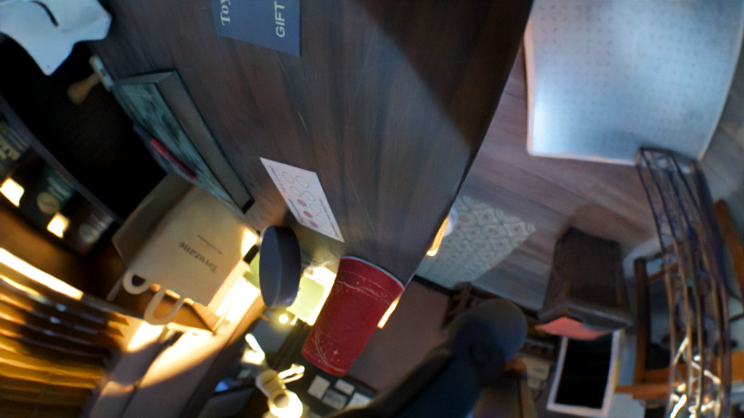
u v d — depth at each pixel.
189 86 0.136
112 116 0.290
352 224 0.176
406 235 0.150
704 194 0.219
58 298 0.256
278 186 0.189
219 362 0.871
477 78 0.059
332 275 0.337
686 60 0.172
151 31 0.103
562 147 0.558
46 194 0.164
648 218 0.614
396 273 0.214
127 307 0.317
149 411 0.496
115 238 0.252
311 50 0.077
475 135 0.074
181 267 0.309
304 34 0.073
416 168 0.101
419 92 0.072
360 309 0.204
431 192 0.107
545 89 0.476
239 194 0.235
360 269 0.221
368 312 0.205
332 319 0.200
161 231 0.262
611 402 0.540
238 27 0.079
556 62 0.409
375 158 0.108
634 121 0.363
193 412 0.758
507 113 0.747
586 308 0.653
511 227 1.172
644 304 0.605
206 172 0.198
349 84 0.083
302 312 0.424
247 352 0.524
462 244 1.534
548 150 0.594
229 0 0.069
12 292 0.147
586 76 0.384
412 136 0.088
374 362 1.854
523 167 0.873
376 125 0.093
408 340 1.959
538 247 1.165
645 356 0.468
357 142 0.106
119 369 0.393
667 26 0.166
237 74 0.105
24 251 0.132
